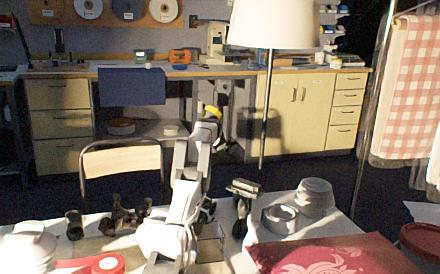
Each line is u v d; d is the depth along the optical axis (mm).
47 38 3109
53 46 3143
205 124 1066
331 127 3532
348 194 2982
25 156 3047
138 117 3581
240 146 3878
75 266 930
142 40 3337
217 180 3112
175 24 3344
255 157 3472
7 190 2831
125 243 1028
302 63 3522
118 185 2965
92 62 3134
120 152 1660
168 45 3421
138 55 3159
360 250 876
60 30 2905
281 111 3306
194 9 3376
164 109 3630
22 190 2839
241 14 1389
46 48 3133
